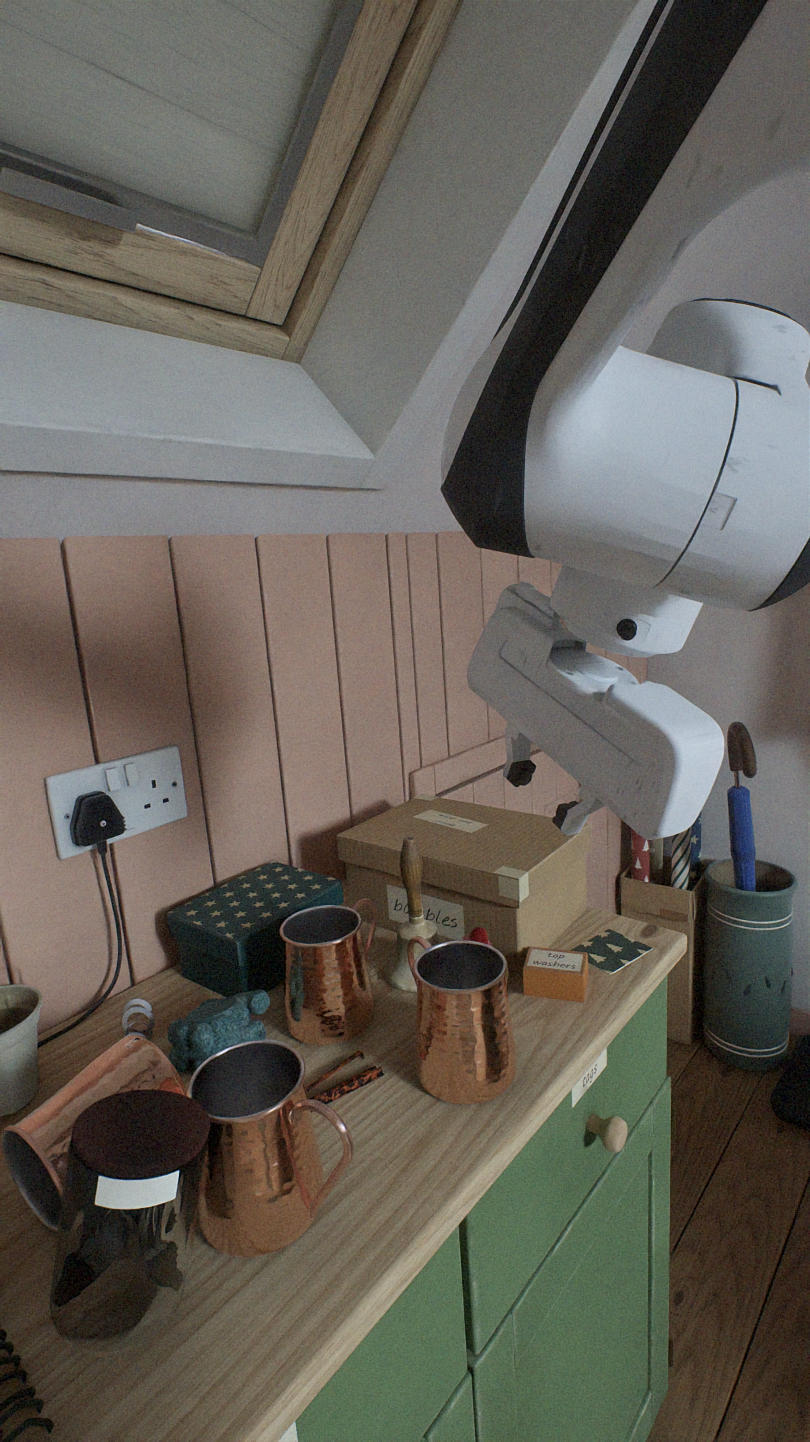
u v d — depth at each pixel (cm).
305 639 97.7
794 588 31.4
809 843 169.4
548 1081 62.3
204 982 80.1
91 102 64.0
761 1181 139.2
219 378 81.7
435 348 81.6
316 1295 45.2
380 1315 45.6
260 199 79.7
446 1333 54.1
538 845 84.1
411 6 70.9
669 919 174.8
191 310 82.0
